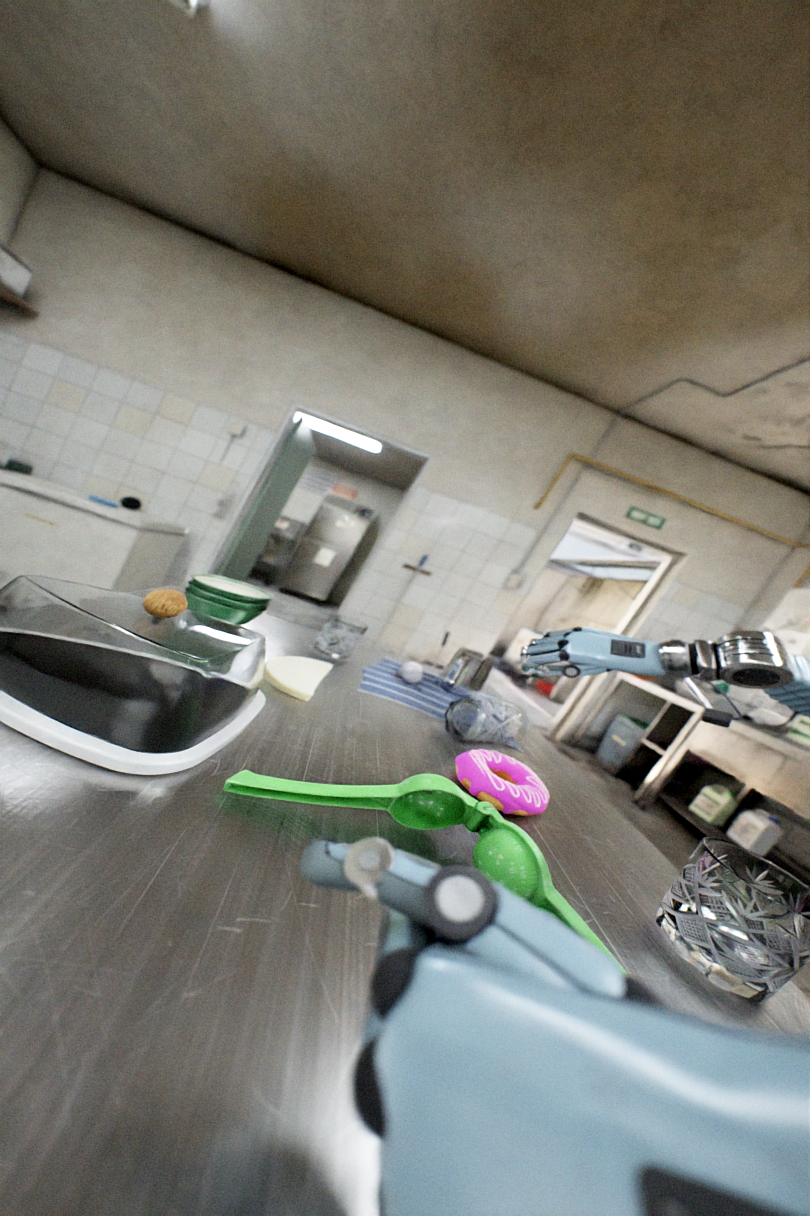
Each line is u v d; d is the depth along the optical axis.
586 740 3.149
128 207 2.289
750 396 2.129
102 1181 0.117
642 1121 0.075
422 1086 0.089
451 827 0.349
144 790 0.272
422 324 2.464
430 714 0.619
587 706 3.094
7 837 0.208
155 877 0.214
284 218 1.999
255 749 0.366
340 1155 0.138
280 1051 0.160
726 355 1.915
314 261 2.233
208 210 2.121
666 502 2.844
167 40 1.387
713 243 1.441
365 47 1.223
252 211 2.025
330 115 1.450
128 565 2.097
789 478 2.779
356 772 0.386
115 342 2.408
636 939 0.290
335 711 0.513
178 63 1.449
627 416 2.698
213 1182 0.124
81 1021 0.149
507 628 6.862
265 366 2.492
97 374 2.432
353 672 0.710
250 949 0.194
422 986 0.102
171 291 2.381
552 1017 0.090
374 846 0.147
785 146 1.126
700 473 2.823
